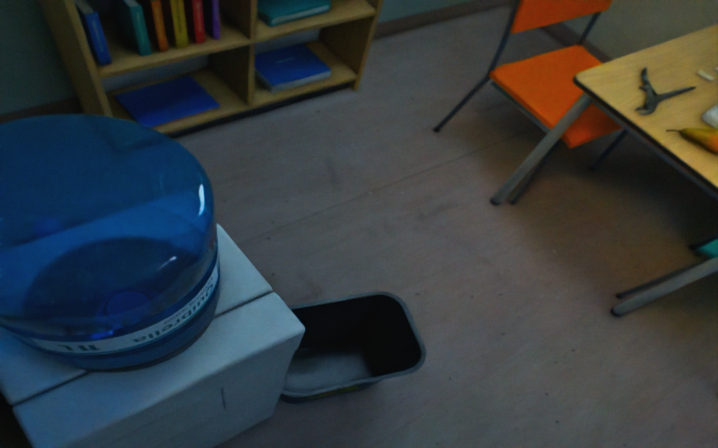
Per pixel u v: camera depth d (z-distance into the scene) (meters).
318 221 1.972
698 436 1.759
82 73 1.661
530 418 1.699
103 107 1.707
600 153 2.422
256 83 2.168
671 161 1.485
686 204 2.336
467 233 2.054
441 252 1.987
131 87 2.046
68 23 1.437
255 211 1.950
